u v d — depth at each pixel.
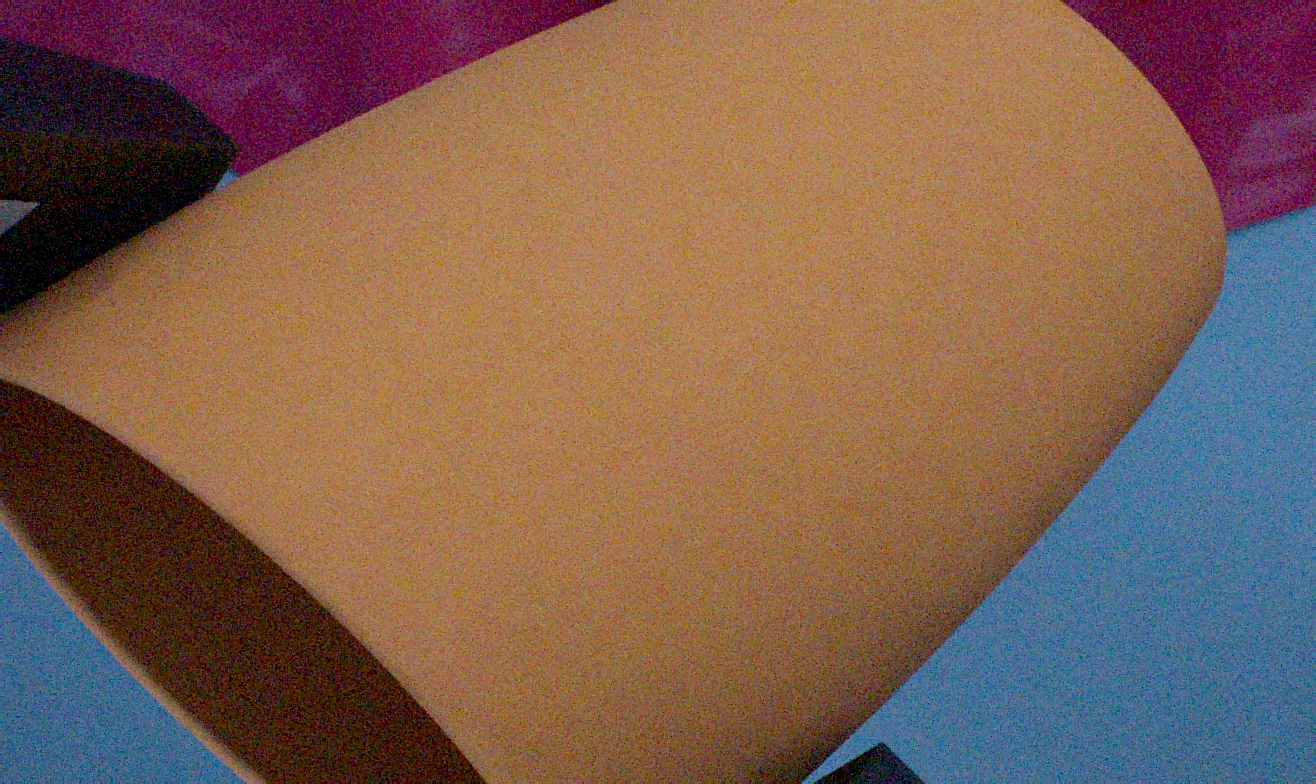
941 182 0.161
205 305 0.151
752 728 0.155
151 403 0.146
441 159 0.158
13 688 0.417
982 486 0.162
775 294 0.154
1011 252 0.163
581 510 0.146
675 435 0.149
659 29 0.168
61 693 0.416
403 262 0.152
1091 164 0.167
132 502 0.188
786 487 0.152
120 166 0.157
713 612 0.150
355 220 0.155
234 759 0.189
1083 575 0.410
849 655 0.159
